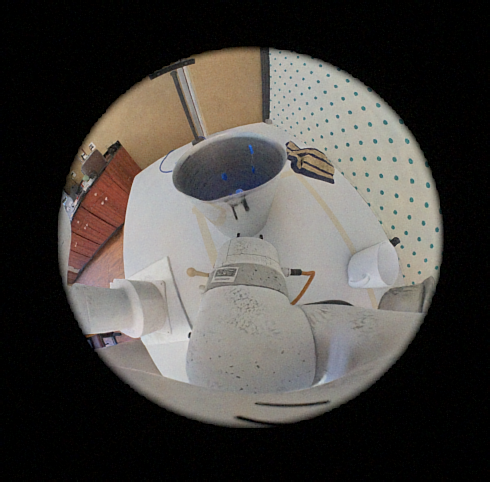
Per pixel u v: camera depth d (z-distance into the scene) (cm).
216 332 5.2
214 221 17.2
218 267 9.9
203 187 21.1
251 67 19.8
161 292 21.0
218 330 5.3
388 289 17.8
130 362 27.6
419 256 11.3
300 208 27.6
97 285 91.8
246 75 24.8
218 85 27.6
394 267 12.2
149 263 25.1
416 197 9.6
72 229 44.8
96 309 5.6
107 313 7.3
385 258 14.9
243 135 15.6
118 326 8.4
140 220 30.3
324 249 23.8
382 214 22.8
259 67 20.1
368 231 24.2
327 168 29.1
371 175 21.3
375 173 19.6
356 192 28.9
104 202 72.3
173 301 20.7
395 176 13.8
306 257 23.5
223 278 8.4
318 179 30.6
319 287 21.2
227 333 5.1
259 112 50.6
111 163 57.5
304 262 23.2
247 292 7.2
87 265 106.3
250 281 7.9
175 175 13.0
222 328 5.4
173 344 17.9
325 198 28.3
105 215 84.0
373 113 8.3
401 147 7.6
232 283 7.9
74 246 57.3
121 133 56.5
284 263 23.5
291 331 5.2
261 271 8.8
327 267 22.4
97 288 8.0
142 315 13.0
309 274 13.3
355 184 28.6
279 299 7.6
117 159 66.4
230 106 42.2
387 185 17.5
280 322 5.9
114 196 78.4
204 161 18.0
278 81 21.8
